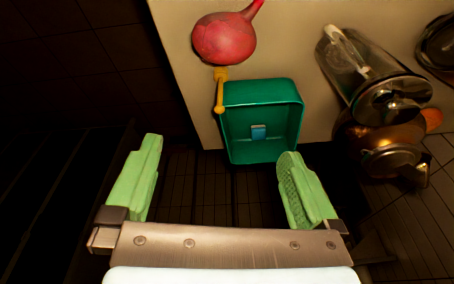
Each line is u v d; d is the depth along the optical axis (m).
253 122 0.429
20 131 1.697
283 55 0.312
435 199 0.596
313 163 1.751
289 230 0.098
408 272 0.716
